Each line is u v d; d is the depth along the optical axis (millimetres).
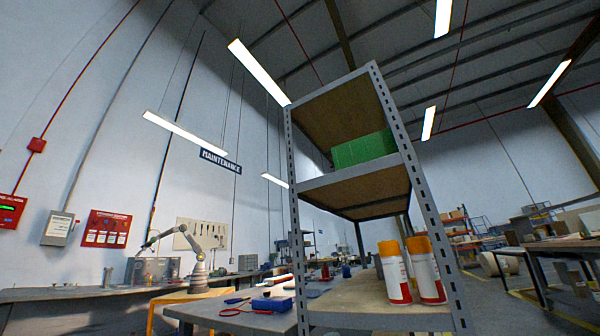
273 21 4763
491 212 7477
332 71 6411
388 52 5839
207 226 3005
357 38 5368
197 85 3651
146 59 2757
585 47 4725
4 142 1241
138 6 2764
